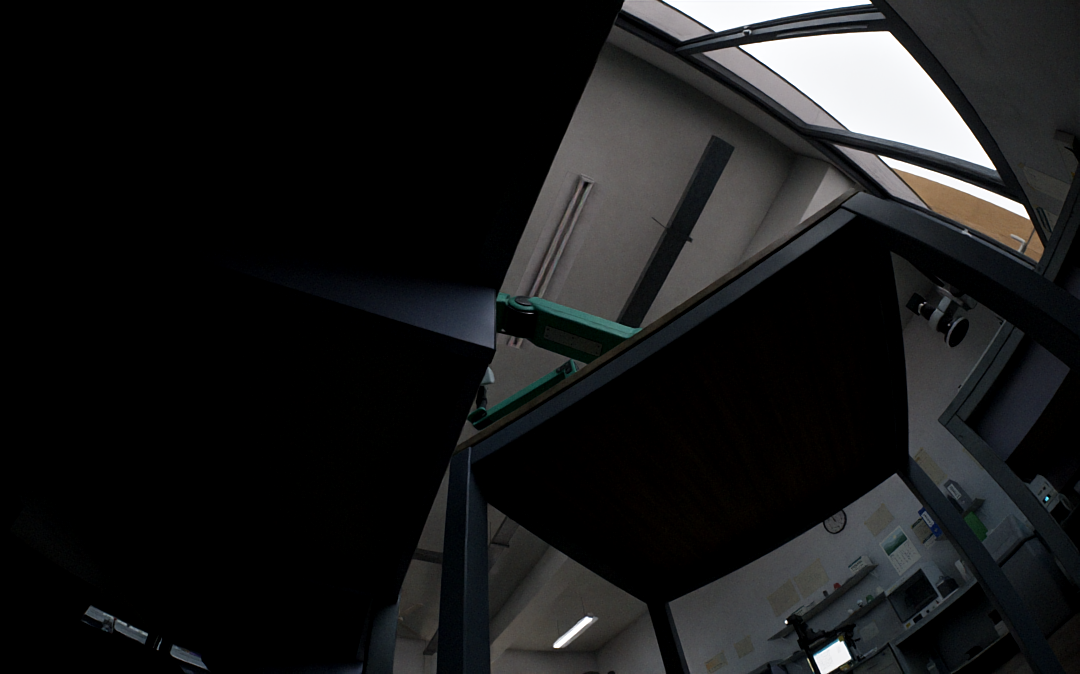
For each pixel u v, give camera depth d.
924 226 0.304
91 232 0.257
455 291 0.426
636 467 0.568
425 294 0.395
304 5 0.323
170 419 0.393
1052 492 1.653
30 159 0.314
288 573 0.524
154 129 0.352
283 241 0.371
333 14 0.334
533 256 2.596
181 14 0.294
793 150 2.753
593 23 0.342
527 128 0.390
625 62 2.407
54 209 0.239
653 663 5.617
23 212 0.345
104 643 0.532
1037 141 0.608
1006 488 0.541
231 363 0.366
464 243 0.476
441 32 0.360
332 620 0.931
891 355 0.480
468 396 0.385
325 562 0.548
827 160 2.435
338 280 0.353
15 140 0.284
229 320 0.344
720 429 0.550
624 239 3.031
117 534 0.724
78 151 0.335
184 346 0.351
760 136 2.706
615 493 0.593
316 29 0.339
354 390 0.396
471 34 0.364
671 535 0.673
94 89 0.304
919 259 0.312
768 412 0.545
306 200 0.428
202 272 0.295
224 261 0.302
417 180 0.434
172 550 0.753
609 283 3.199
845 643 3.048
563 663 6.723
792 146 2.651
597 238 3.009
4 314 0.390
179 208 0.339
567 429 0.474
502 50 0.376
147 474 0.436
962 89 0.713
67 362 0.315
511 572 5.146
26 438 0.425
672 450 0.559
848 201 0.394
